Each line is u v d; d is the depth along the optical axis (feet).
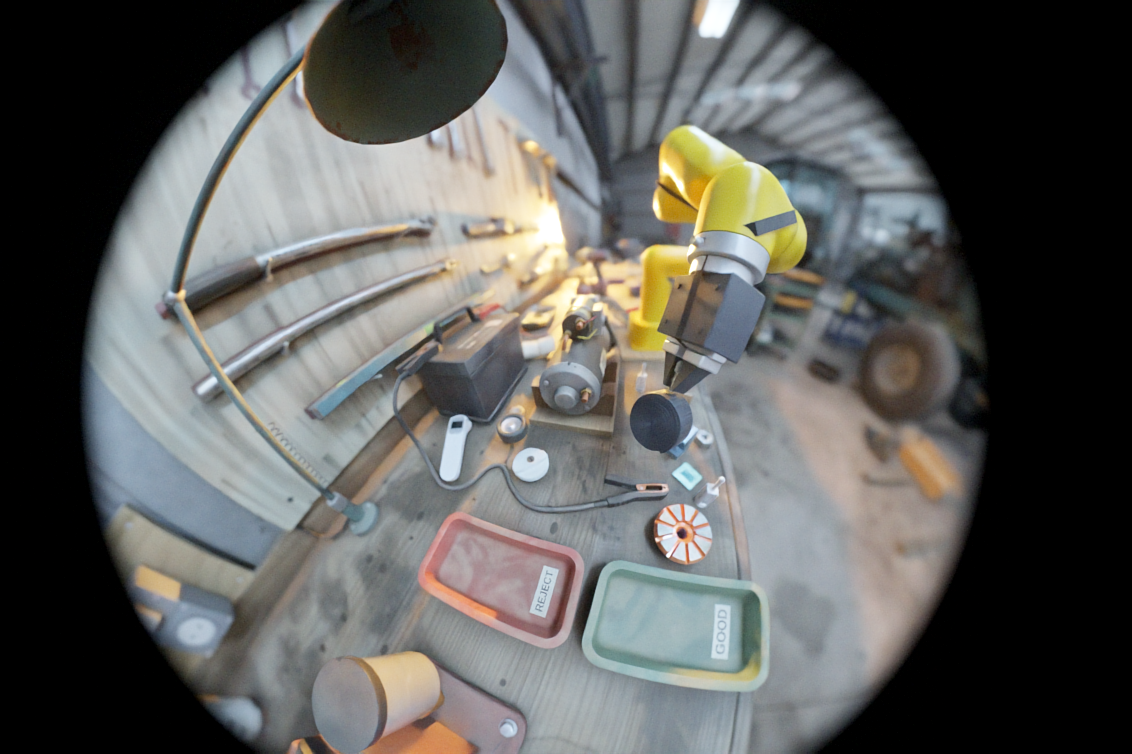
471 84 0.285
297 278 0.695
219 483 0.427
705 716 0.224
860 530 1.524
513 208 2.471
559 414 1.395
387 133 0.328
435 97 0.304
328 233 0.766
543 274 3.374
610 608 0.596
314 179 0.585
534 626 0.572
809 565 1.688
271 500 0.642
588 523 0.892
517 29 1.562
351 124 0.244
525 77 2.447
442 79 0.263
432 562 0.748
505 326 1.485
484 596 0.687
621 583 0.659
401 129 0.342
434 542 0.801
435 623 0.607
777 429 3.816
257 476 0.594
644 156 21.602
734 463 3.566
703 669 0.338
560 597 0.658
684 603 0.540
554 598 0.659
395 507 1.065
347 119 0.227
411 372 1.109
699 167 0.451
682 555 0.628
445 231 1.549
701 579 0.529
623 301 3.265
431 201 1.328
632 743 0.222
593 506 0.919
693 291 0.528
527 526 0.925
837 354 5.285
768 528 2.427
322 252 0.771
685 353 0.598
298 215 0.595
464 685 0.409
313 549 0.827
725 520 0.736
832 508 2.086
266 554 0.591
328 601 0.622
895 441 2.044
